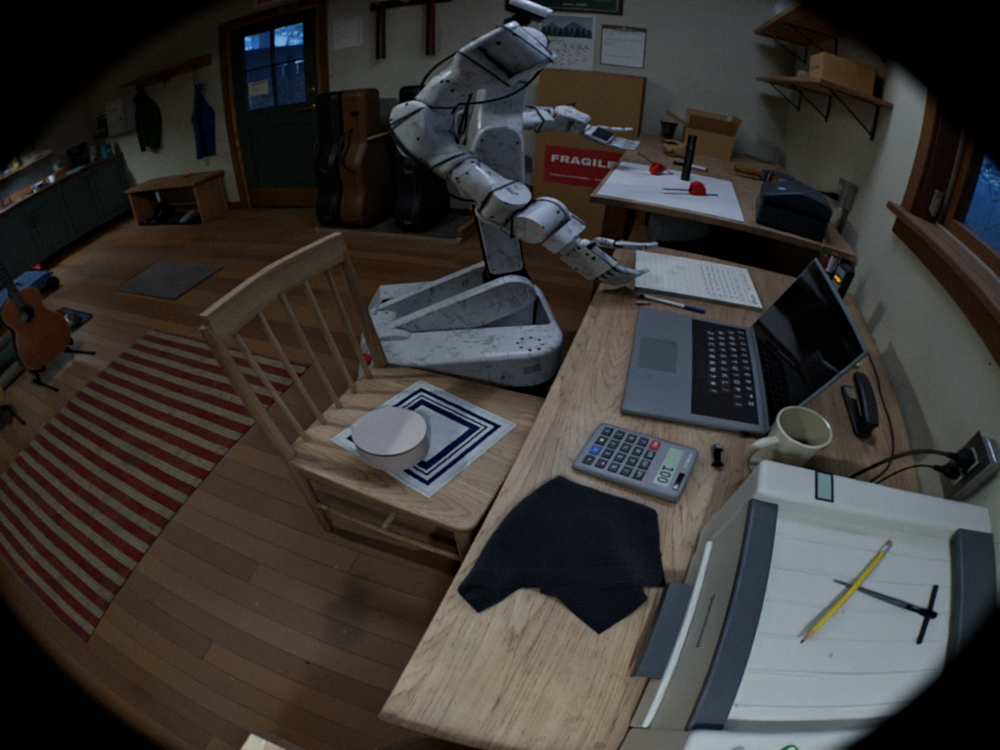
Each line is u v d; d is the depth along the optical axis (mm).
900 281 830
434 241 2793
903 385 768
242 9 1913
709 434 702
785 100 1810
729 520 461
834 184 1282
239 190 3351
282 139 2920
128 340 2053
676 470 627
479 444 1037
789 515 410
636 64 1937
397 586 1195
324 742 790
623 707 387
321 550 1268
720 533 475
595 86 1973
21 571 980
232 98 2635
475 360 1387
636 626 470
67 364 1901
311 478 1021
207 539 1254
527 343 1434
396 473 971
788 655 293
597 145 2258
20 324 1536
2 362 1784
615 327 911
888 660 263
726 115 2028
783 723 238
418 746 603
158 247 3009
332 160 2543
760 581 346
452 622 477
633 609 482
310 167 3082
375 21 2000
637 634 462
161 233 3258
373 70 2325
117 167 3313
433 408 1117
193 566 1172
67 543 1131
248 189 3350
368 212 2811
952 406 574
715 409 722
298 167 3102
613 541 540
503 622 478
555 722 376
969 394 528
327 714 863
